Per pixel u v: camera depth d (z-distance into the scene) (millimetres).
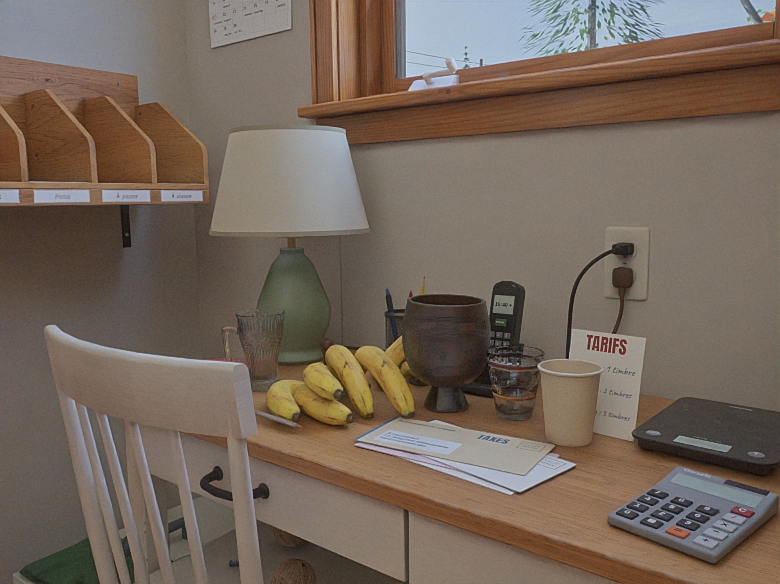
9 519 1440
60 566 1398
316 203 1157
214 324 1743
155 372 748
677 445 775
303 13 1432
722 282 978
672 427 835
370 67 1428
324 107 1363
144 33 1602
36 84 1411
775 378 948
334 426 915
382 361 960
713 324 991
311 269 1274
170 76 1664
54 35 1442
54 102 1316
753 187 940
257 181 1151
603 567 582
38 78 1414
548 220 1136
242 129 1178
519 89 1096
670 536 586
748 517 612
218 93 1633
